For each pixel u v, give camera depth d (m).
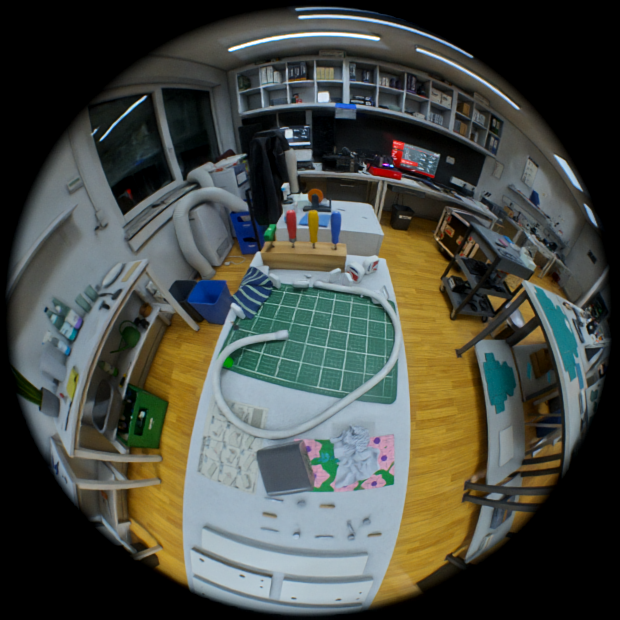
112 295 0.598
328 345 0.433
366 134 1.651
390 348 0.420
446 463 0.681
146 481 0.478
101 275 0.654
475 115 0.643
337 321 0.472
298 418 0.337
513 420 0.563
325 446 0.299
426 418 0.907
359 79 0.924
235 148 1.895
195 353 1.243
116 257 0.762
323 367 0.401
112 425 0.494
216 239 1.662
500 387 0.741
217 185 1.525
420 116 1.067
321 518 0.198
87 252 0.500
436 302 1.467
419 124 1.276
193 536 0.122
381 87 0.883
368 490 0.232
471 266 1.090
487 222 1.596
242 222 1.595
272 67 0.741
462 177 1.700
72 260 0.390
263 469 0.206
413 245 2.013
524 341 1.089
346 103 1.170
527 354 0.824
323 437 0.312
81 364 0.353
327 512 0.207
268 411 0.346
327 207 0.948
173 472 0.674
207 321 1.420
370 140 1.717
